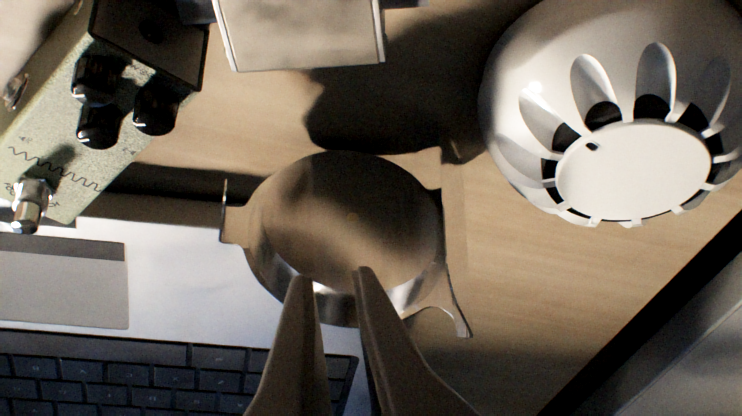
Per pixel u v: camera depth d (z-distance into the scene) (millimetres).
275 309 490
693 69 343
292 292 151
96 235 447
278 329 143
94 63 341
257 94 406
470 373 568
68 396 556
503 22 377
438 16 375
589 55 345
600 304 516
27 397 557
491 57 384
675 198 377
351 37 343
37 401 560
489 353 552
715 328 550
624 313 522
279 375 133
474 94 405
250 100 408
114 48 343
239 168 439
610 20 346
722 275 550
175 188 450
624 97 343
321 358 147
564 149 362
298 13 335
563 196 376
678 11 346
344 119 416
